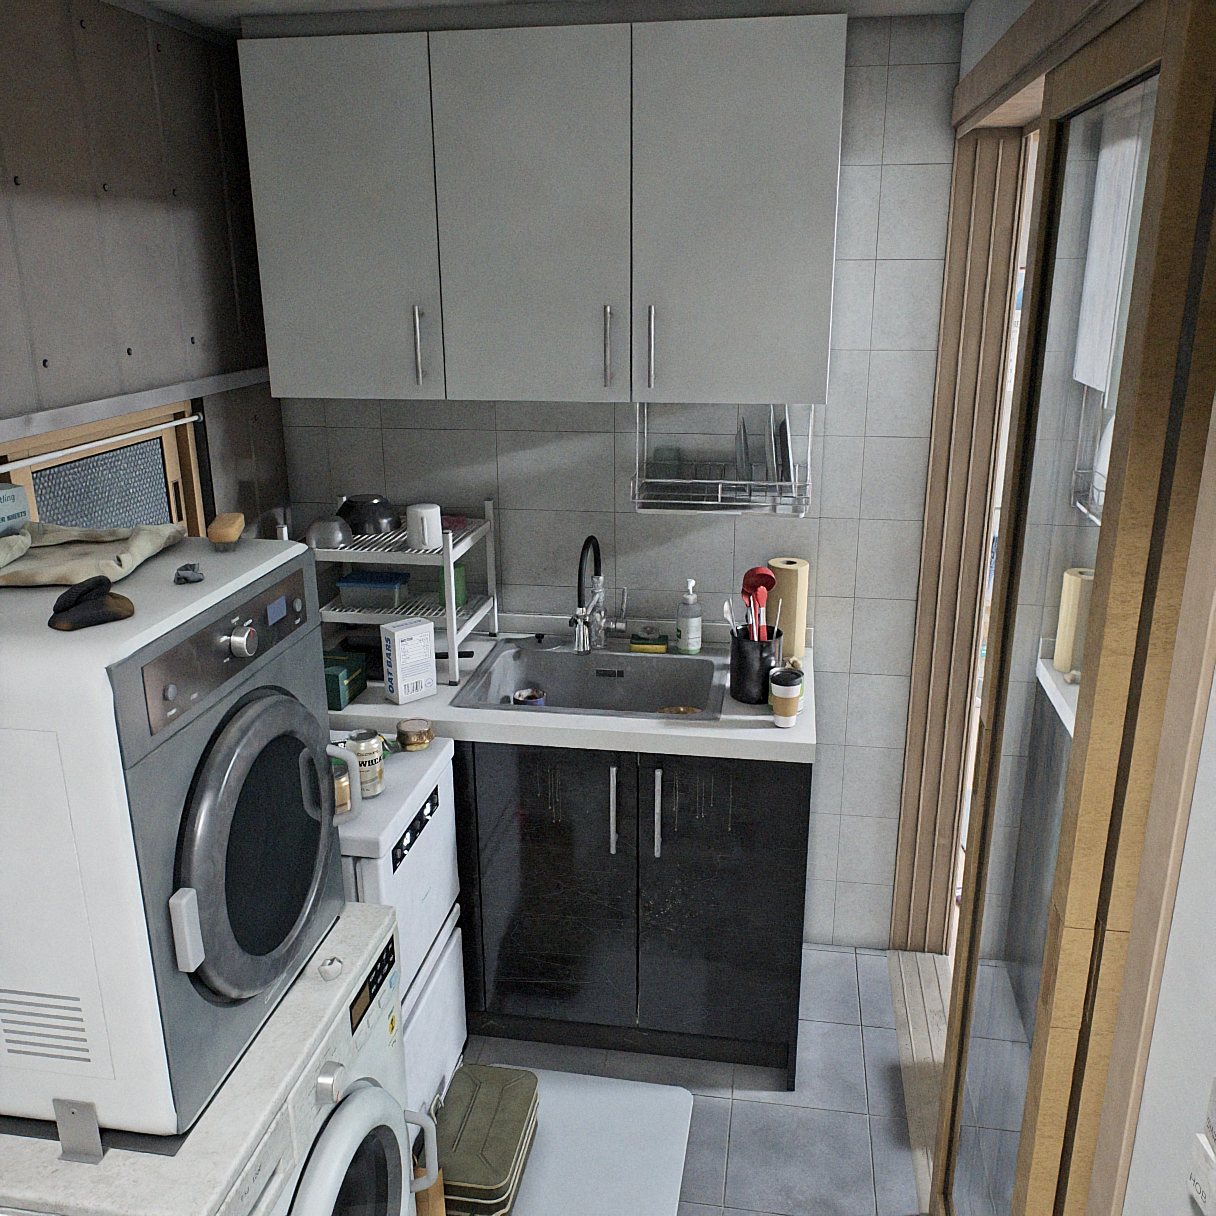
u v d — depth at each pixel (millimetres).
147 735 1121
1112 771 1203
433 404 2761
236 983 1274
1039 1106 1344
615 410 2689
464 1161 2107
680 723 2325
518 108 2244
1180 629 878
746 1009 2462
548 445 2743
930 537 2659
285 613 1416
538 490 2782
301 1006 1481
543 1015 2559
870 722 2824
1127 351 1120
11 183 1835
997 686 1769
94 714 1060
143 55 2184
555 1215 2171
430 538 2520
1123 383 1129
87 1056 1190
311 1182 1410
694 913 2412
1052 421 1491
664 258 2283
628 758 2327
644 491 2728
